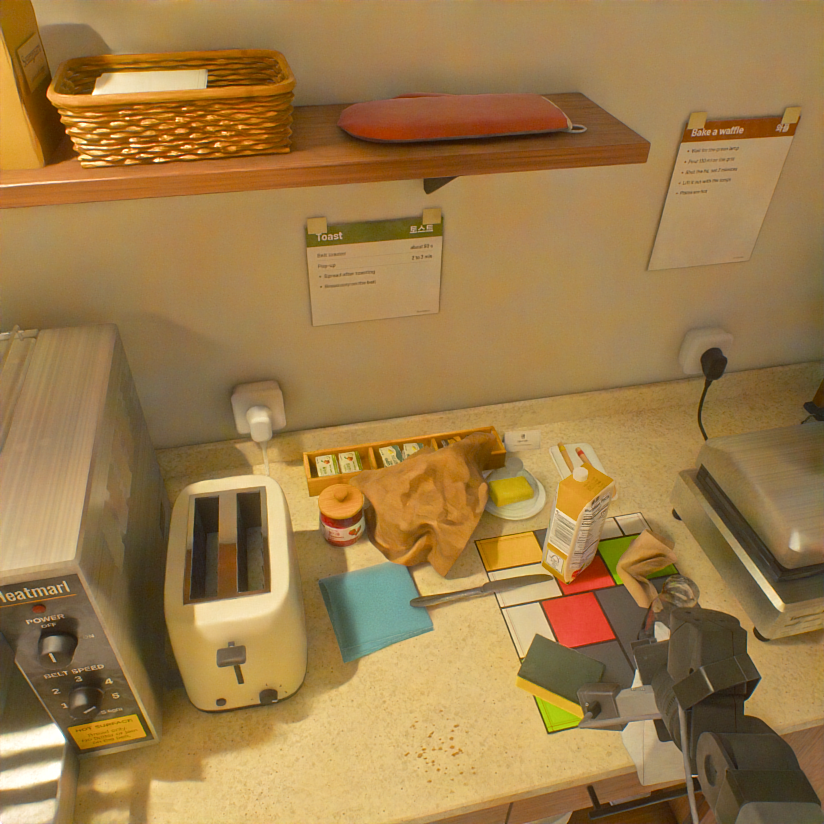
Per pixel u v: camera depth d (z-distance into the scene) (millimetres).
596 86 997
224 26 846
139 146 736
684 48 991
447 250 1111
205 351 1127
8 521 675
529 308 1220
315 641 1014
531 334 1258
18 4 706
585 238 1155
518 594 1081
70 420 790
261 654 859
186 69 833
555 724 926
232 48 863
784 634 1002
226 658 812
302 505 1215
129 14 816
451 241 1102
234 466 1275
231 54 837
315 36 876
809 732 1045
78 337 915
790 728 942
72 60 792
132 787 856
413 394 1285
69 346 899
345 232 1047
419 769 879
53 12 798
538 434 1326
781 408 1447
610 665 993
